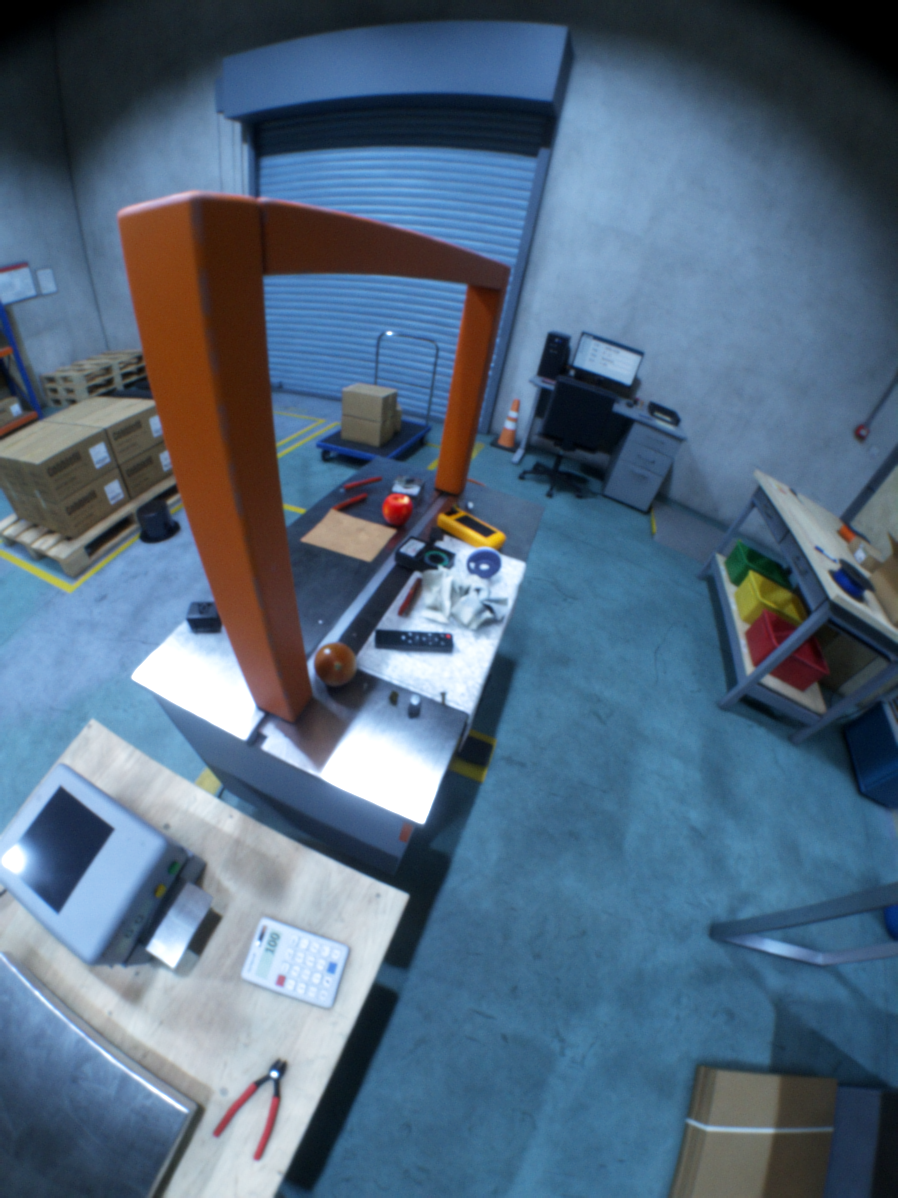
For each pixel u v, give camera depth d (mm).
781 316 1843
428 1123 792
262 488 353
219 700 675
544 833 1359
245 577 411
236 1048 436
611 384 2835
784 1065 860
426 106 1520
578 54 997
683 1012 1002
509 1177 703
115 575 1856
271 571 430
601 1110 823
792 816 1488
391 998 998
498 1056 920
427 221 2240
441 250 416
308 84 1312
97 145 1818
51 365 3393
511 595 929
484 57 1040
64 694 1408
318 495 2482
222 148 1936
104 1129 291
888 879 1304
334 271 281
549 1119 809
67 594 1738
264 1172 335
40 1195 206
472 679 765
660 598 2306
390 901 601
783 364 2080
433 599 838
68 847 419
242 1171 331
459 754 1457
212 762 950
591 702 1736
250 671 580
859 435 2082
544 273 2347
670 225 1735
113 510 1960
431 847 1289
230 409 268
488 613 821
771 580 1984
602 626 2054
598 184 1697
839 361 1831
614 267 2126
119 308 3469
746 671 1676
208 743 813
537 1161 732
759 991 1033
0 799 1103
